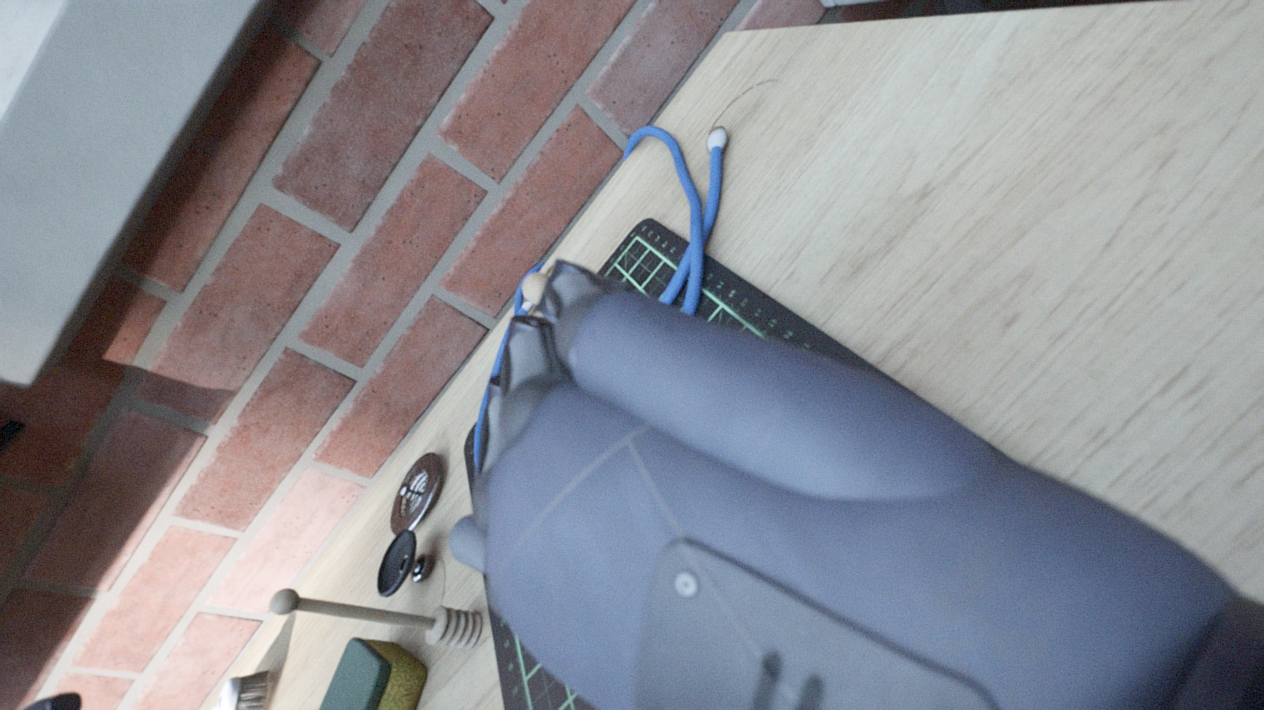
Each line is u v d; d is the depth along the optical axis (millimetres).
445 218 458
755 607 62
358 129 400
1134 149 173
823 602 59
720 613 65
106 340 405
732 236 306
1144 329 149
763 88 360
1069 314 165
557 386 93
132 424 440
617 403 81
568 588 80
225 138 372
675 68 469
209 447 476
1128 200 168
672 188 384
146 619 534
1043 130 200
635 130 482
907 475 61
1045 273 175
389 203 436
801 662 59
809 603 59
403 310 484
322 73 378
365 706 288
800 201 279
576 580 79
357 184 418
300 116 385
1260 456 122
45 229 328
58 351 376
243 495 509
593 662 81
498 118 434
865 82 287
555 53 427
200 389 447
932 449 62
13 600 473
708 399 71
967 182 213
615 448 77
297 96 377
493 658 280
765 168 315
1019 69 220
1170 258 153
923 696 53
